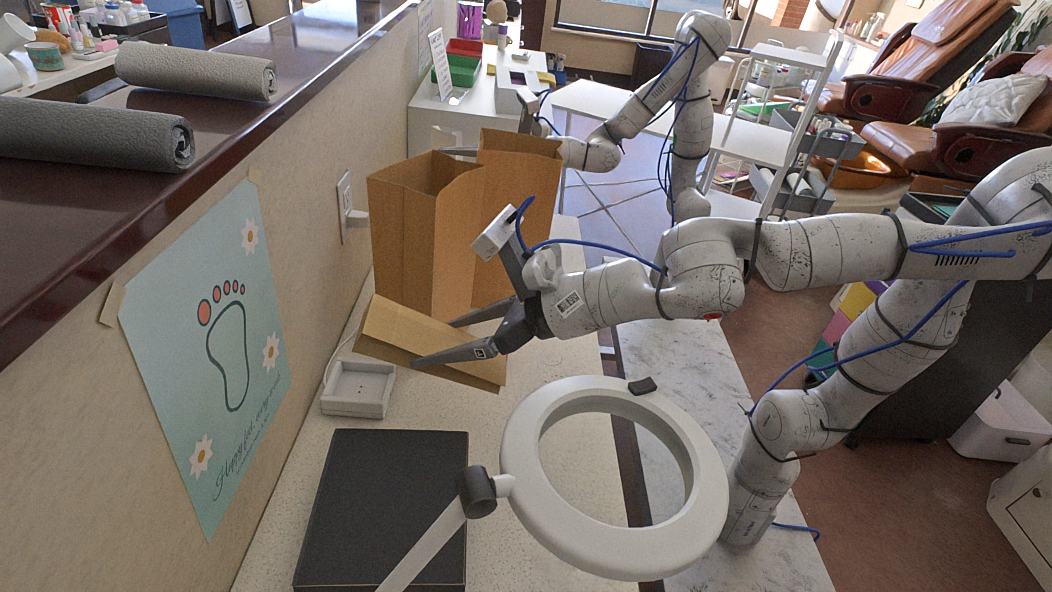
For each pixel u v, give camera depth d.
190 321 0.479
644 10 5.329
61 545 0.354
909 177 3.067
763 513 0.881
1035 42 3.637
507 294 1.077
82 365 0.357
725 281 0.500
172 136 0.401
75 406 0.354
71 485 0.358
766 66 3.012
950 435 1.836
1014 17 3.368
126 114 0.397
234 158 0.493
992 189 0.501
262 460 0.680
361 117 0.982
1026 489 1.609
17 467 0.314
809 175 2.810
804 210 2.557
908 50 3.820
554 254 0.601
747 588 0.880
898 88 3.514
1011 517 1.636
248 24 5.346
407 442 0.690
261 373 0.646
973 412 1.766
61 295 0.309
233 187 0.535
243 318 0.584
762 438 0.816
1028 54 3.050
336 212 0.888
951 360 1.604
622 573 0.334
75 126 0.387
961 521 1.667
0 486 0.304
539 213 0.967
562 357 1.013
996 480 1.815
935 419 1.776
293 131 0.673
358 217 0.929
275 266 0.659
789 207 2.554
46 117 0.386
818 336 2.378
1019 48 3.682
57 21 1.979
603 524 0.349
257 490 0.674
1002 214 0.489
